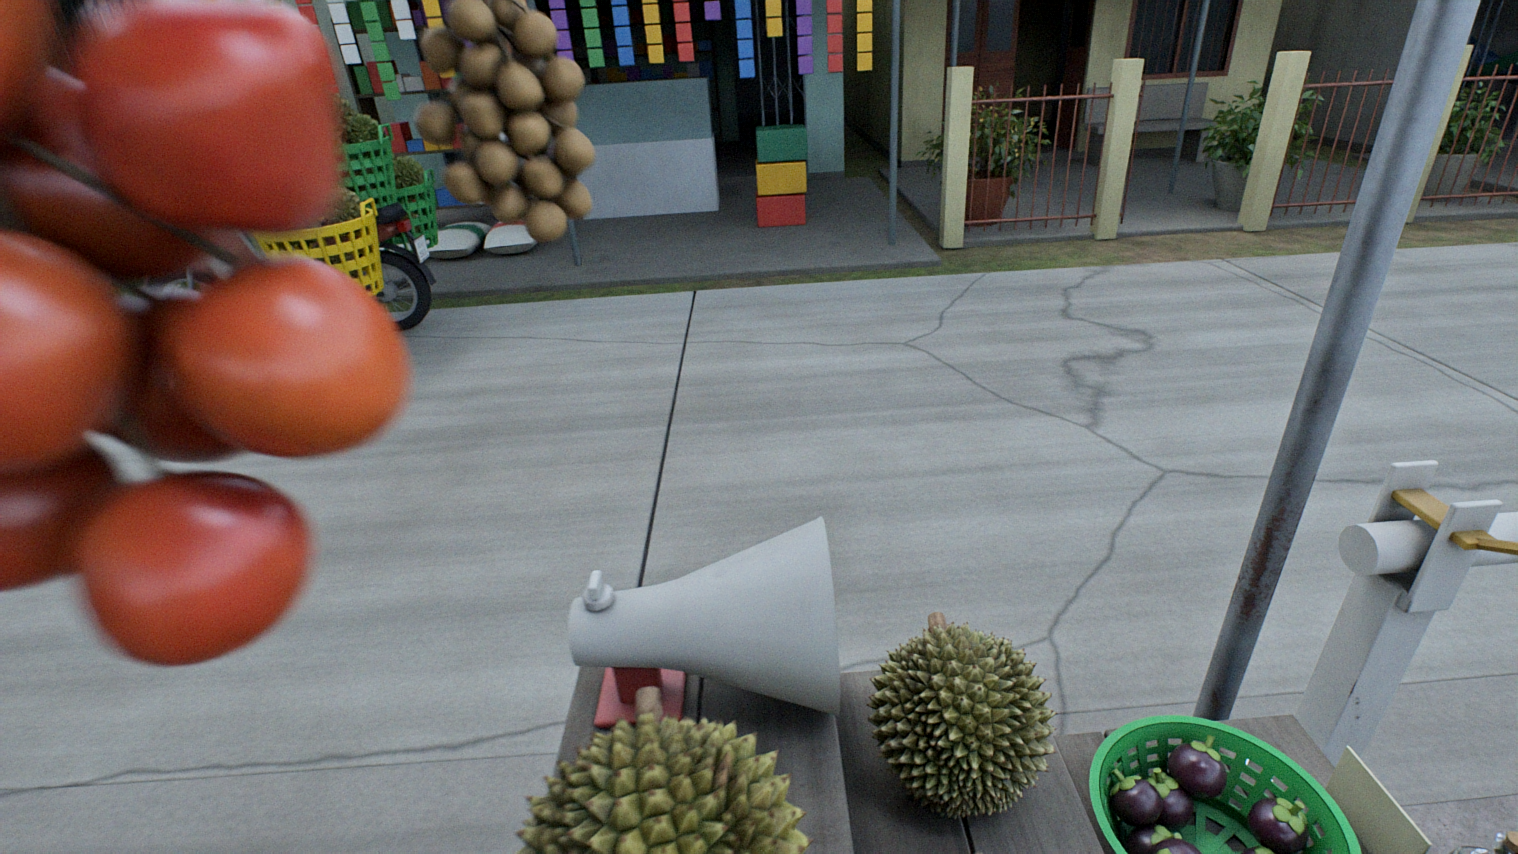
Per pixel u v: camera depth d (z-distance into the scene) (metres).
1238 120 6.127
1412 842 0.753
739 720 0.670
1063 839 0.710
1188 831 0.857
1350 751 0.832
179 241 0.147
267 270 0.135
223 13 0.115
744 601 0.603
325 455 0.146
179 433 0.158
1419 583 0.923
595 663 0.634
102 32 0.110
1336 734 1.086
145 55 0.109
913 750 0.680
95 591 0.137
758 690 0.622
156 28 0.110
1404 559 0.926
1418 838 0.746
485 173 0.417
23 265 0.117
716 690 0.702
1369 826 0.810
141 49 0.109
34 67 0.113
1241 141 6.375
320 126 0.129
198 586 0.141
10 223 0.131
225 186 0.119
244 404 0.131
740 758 0.469
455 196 0.429
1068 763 0.952
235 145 0.116
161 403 0.153
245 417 0.132
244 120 0.115
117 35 0.109
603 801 0.413
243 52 0.114
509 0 0.397
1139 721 0.894
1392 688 1.043
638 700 0.545
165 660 0.144
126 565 0.137
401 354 0.153
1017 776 0.666
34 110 0.131
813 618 0.581
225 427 0.135
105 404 0.129
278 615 0.155
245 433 0.136
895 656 0.765
